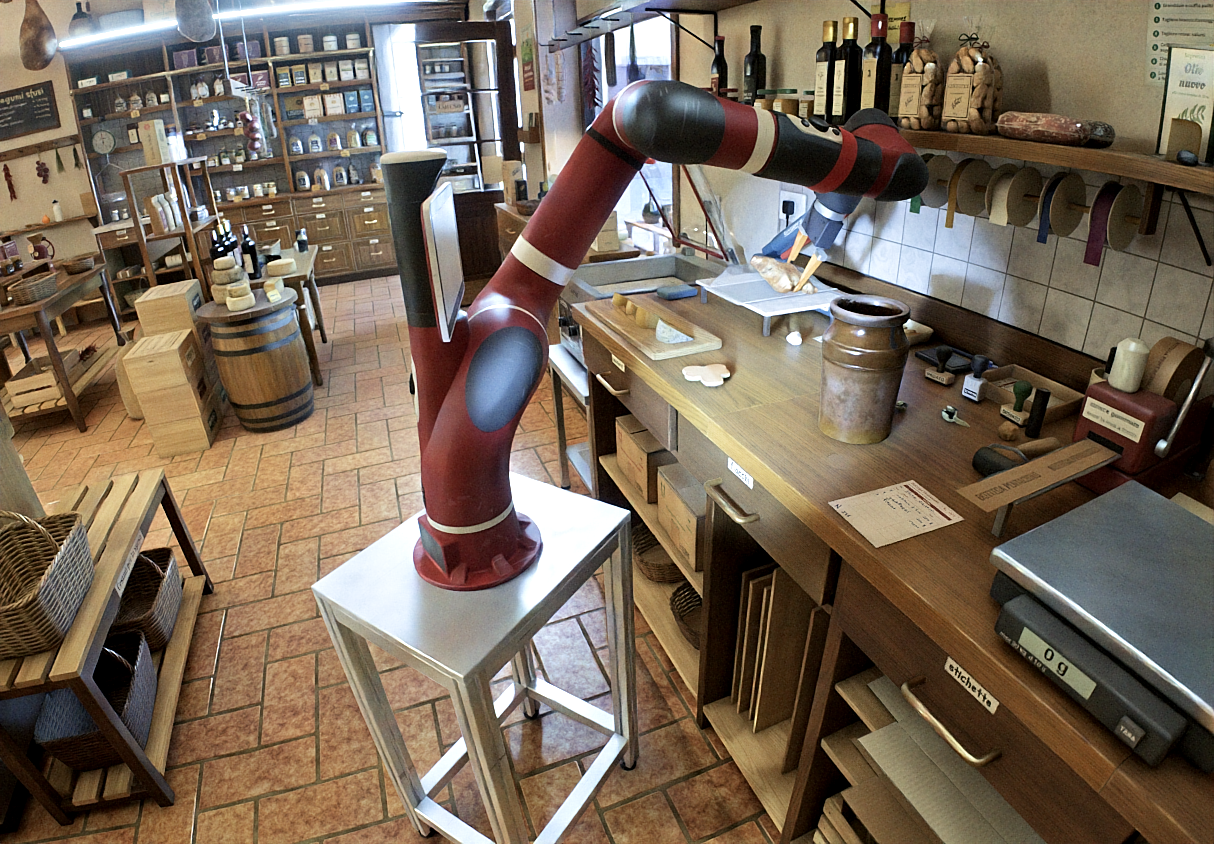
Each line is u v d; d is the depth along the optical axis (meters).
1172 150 0.694
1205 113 0.695
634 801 1.337
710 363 1.280
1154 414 0.711
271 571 2.080
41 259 3.309
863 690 0.904
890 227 1.439
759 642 1.288
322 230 5.535
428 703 1.594
